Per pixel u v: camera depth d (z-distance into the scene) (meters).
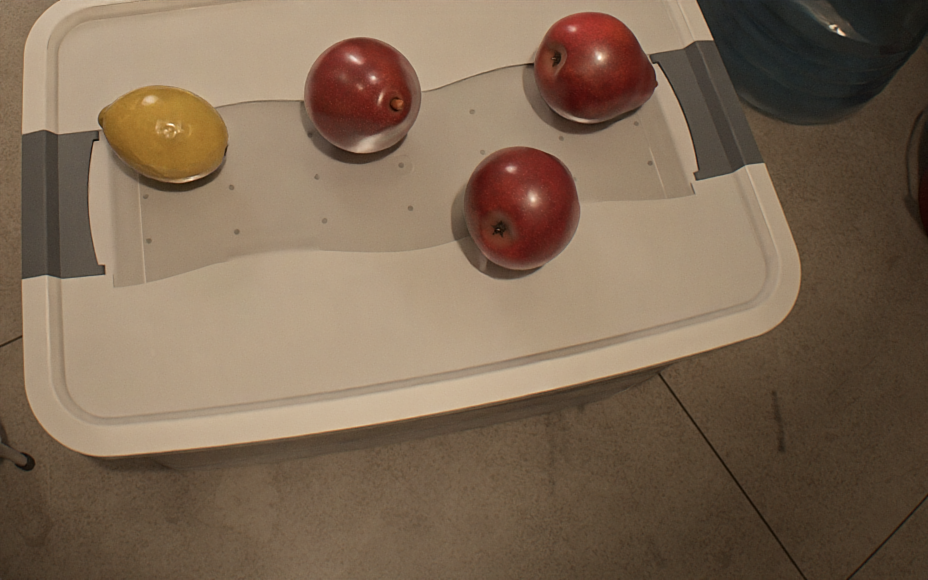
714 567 0.640
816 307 0.776
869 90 0.917
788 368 0.742
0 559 0.654
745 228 0.556
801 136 0.887
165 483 0.701
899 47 0.951
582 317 0.526
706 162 0.585
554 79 0.575
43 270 0.537
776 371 0.742
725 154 0.588
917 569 0.612
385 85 0.533
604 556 0.655
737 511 0.668
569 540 0.666
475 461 0.711
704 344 0.505
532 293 0.538
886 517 0.646
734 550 0.647
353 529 0.679
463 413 0.595
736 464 0.694
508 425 0.728
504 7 0.663
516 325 0.525
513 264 0.507
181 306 0.534
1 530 0.669
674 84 0.622
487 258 0.553
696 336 0.507
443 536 0.673
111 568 0.655
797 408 0.719
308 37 0.650
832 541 0.641
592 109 0.567
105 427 0.480
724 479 0.686
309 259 0.555
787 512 0.662
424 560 0.661
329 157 0.600
